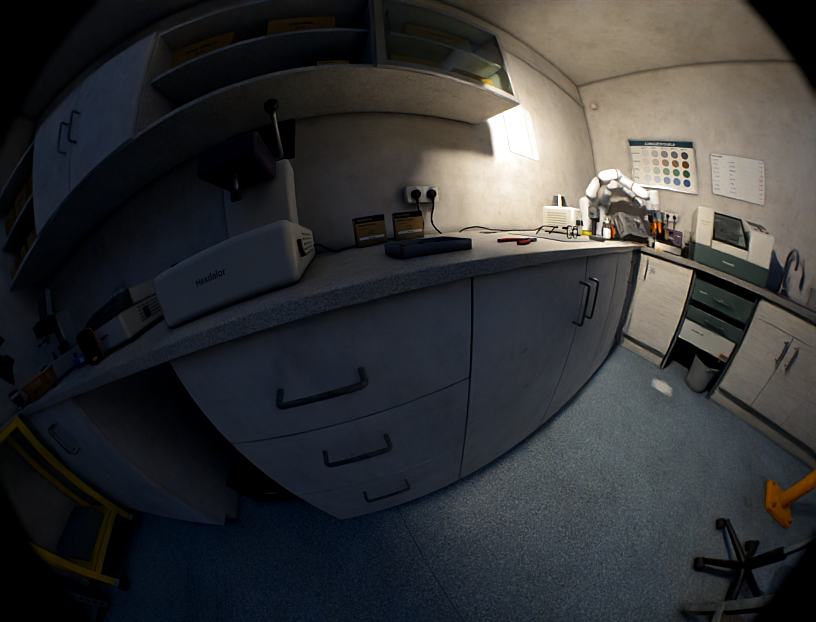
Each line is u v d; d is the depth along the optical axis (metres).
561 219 0.821
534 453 0.737
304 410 0.267
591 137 1.095
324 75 0.265
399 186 0.759
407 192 0.746
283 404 0.212
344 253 0.552
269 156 0.301
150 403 0.245
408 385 0.329
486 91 0.424
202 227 0.454
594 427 0.736
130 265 0.259
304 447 0.290
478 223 0.970
